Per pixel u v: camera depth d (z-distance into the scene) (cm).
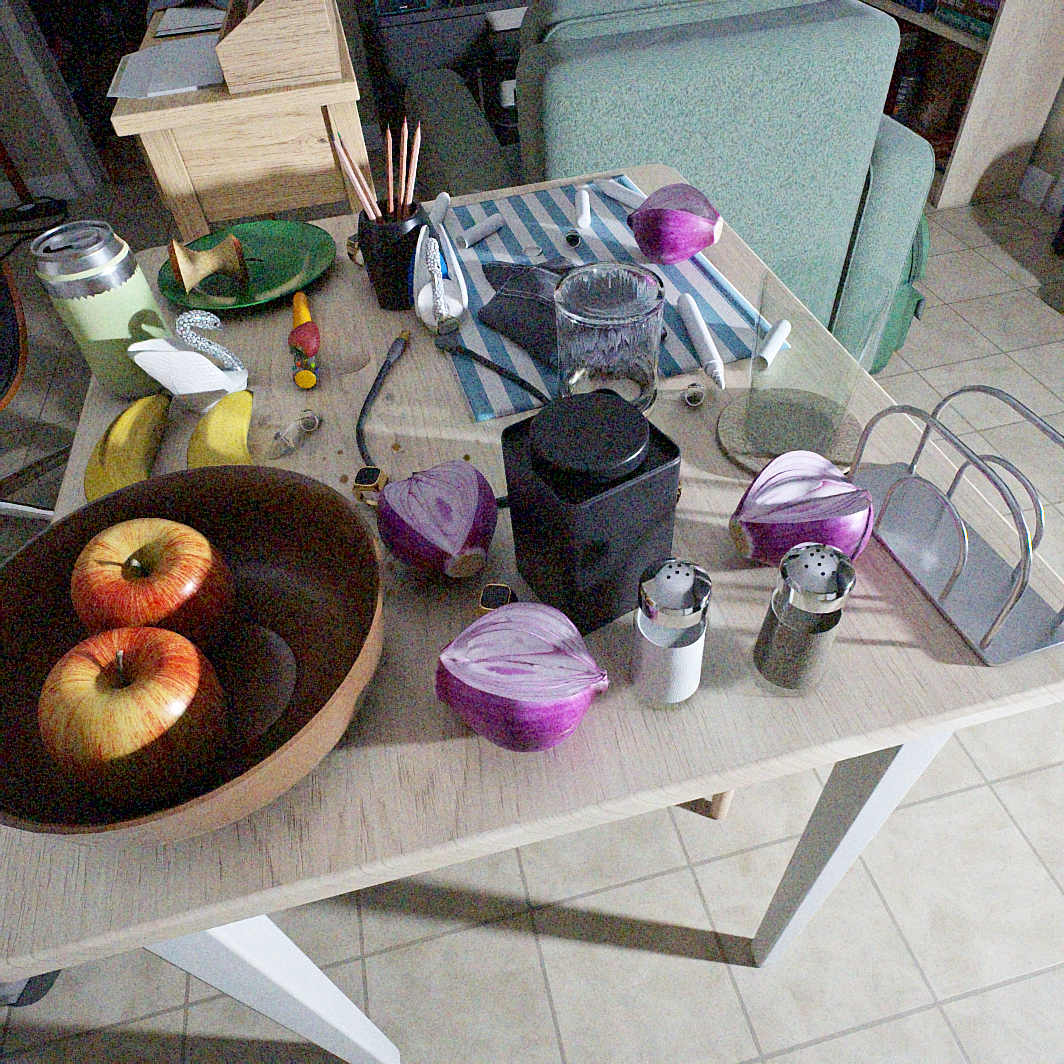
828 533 39.4
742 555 42.2
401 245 63.7
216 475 42.9
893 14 228.7
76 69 301.1
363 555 40.1
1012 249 209.3
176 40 109.8
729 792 103.9
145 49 109.0
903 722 37.7
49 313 220.8
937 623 41.4
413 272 65.7
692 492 49.5
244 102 91.8
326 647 41.2
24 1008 98.1
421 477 46.1
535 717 33.5
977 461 36.6
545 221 76.7
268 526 44.6
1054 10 193.6
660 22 106.5
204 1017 96.0
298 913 103.8
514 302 63.4
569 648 36.5
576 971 96.8
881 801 56.9
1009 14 191.7
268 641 42.7
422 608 44.5
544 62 100.3
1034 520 142.6
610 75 99.6
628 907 101.5
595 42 103.8
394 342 62.3
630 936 99.1
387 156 61.3
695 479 50.3
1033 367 173.6
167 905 34.0
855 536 39.8
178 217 101.1
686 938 98.5
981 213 224.3
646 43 102.0
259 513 44.3
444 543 41.8
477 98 249.7
